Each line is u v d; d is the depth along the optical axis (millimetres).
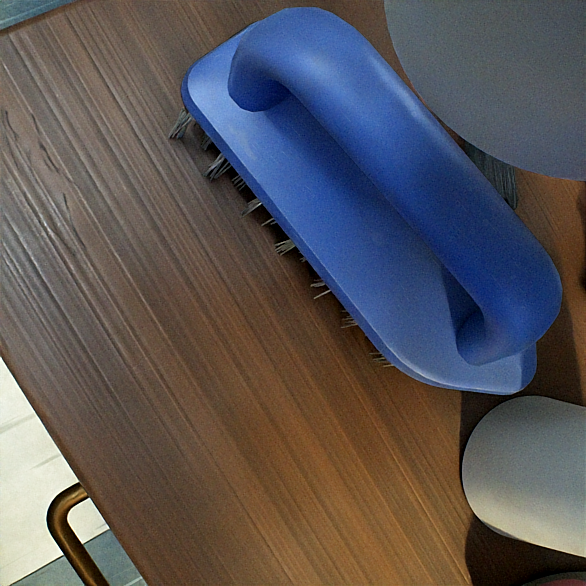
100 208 253
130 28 260
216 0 270
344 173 240
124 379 251
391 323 240
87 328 249
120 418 250
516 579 287
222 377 261
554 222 303
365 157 196
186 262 260
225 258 264
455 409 284
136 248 255
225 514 257
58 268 248
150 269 256
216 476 257
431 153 195
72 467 247
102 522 962
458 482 283
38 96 250
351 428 272
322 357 271
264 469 262
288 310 269
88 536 955
